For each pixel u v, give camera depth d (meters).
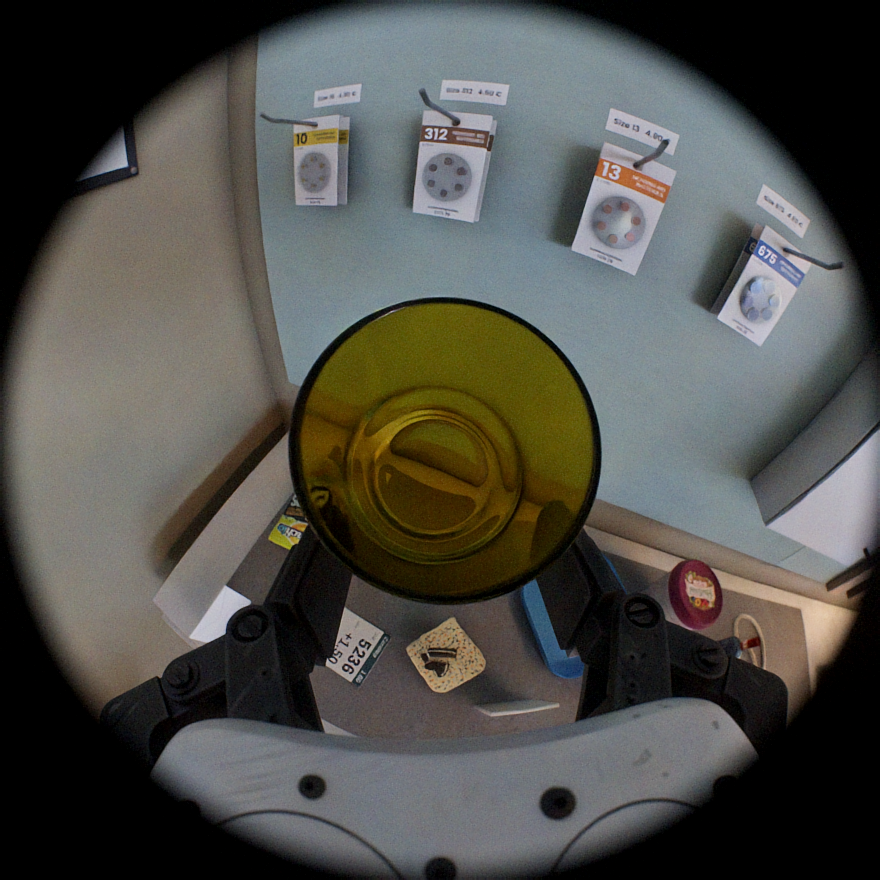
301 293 0.367
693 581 0.331
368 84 0.163
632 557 0.474
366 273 0.318
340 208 0.268
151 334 0.286
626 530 0.490
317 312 0.381
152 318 0.278
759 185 0.113
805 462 0.203
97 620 0.246
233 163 0.261
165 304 0.289
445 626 0.338
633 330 0.256
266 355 0.519
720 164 0.121
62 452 0.195
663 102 0.108
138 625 0.333
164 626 0.400
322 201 0.240
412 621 0.371
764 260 0.135
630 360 0.278
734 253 0.163
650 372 0.276
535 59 0.119
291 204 0.276
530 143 0.176
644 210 0.161
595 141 0.156
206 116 0.183
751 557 0.406
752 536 0.350
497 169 0.201
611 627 0.056
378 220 0.268
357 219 0.273
